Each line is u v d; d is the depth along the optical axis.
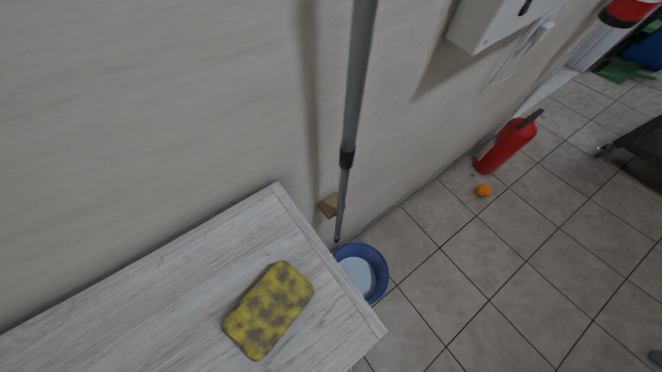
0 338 0.322
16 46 0.167
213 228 0.395
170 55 0.213
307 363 0.316
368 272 1.190
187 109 0.255
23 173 0.217
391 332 1.146
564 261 1.346
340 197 0.556
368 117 0.497
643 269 1.349
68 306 0.338
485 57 0.641
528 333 1.174
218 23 0.217
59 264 0.306
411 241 1.358
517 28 0.453
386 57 0.392
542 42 0.848
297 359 0.318
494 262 1.324
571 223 1.455
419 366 1.090
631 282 1.316
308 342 0.327
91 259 0.328
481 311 1.206
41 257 0.285
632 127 1.834
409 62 0.443
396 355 1.104
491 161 1.484
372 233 1.370
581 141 1.759
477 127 1.241
